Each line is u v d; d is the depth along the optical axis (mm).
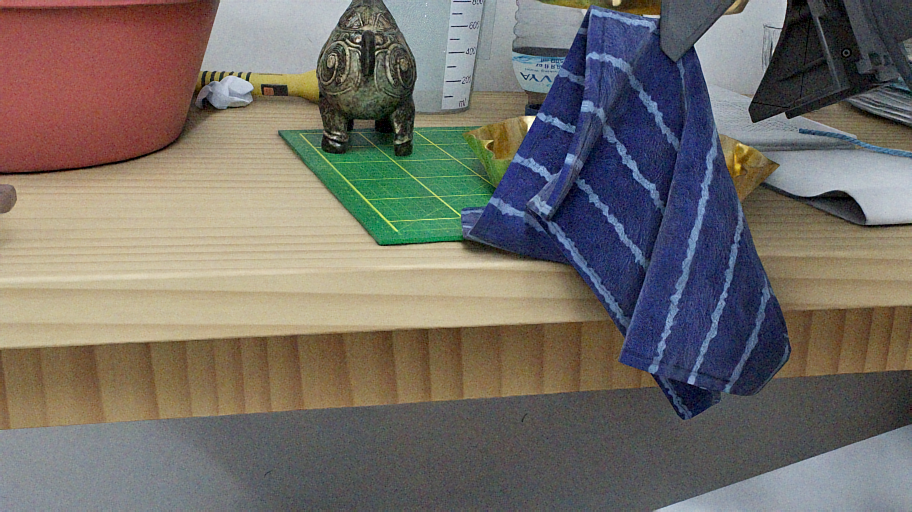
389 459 1276
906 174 869
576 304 637
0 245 595
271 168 789
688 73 579
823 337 797
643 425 1354
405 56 810
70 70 706
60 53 695
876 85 828
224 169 779
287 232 647
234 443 1218
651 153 602
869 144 940
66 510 1193
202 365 680
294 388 702
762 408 1393
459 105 1020
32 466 1166
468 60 1007
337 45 800
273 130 911
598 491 1369
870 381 1424
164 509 1223
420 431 1274
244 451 1224
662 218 615
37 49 686
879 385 1430
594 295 638
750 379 610
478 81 1152
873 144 998
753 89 1239
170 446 1199
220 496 1235
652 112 595
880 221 723
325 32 1094
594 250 606
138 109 762
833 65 751
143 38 732
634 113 597
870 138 1024
